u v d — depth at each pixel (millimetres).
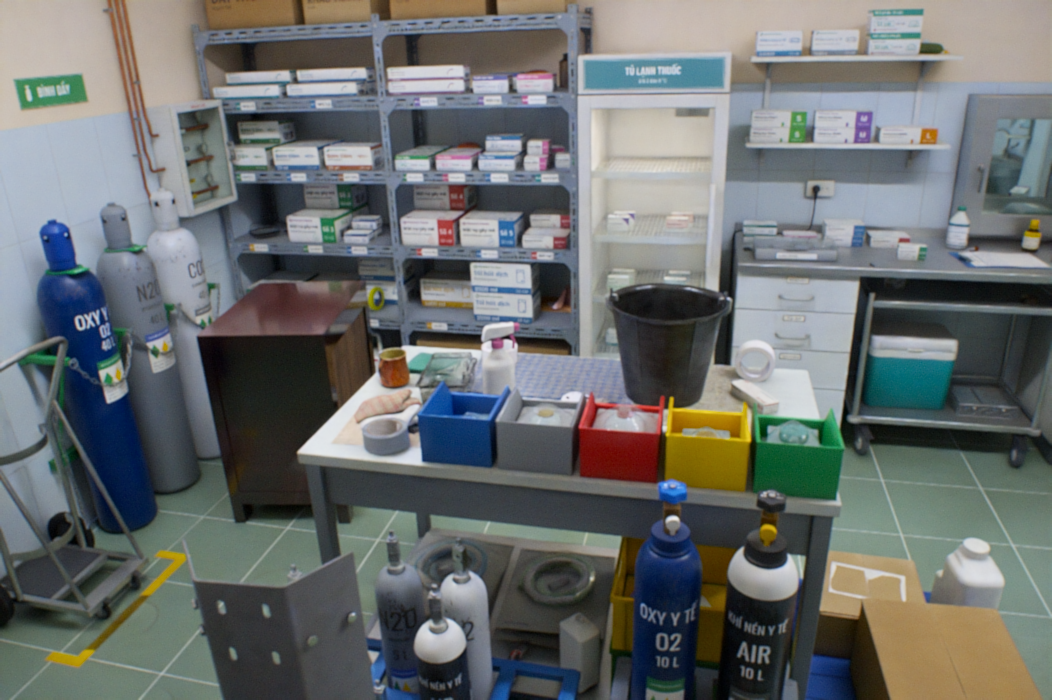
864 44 3334
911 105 3378
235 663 1083
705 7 3430
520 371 2249
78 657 2439
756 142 3347
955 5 3196
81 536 2826
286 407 2926
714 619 1797
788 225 3684
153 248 3244
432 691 1594
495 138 3546
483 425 1717
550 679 1877
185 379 3455
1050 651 2319
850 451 3502
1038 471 3277
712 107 2988
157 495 3344
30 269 2803
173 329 3365
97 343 2809
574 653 1947
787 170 3607
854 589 2211
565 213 3699
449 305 3984
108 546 3001
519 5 3249
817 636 2167
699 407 1997
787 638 1536
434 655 1561
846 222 3443
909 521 2984
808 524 1631
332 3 3421
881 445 3541
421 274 4256
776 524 1475
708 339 1924
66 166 2936
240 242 3910
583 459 1687
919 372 3392
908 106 3383
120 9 3152
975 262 3134
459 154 3511
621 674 1787
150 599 2701
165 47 3436
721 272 3862
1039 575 2650
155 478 3311
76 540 2898
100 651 2464
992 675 1763
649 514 1714
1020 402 3409
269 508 3226
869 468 3359
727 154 3644
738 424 1828
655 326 1874
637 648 1632
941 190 3479
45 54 2803
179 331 3367
